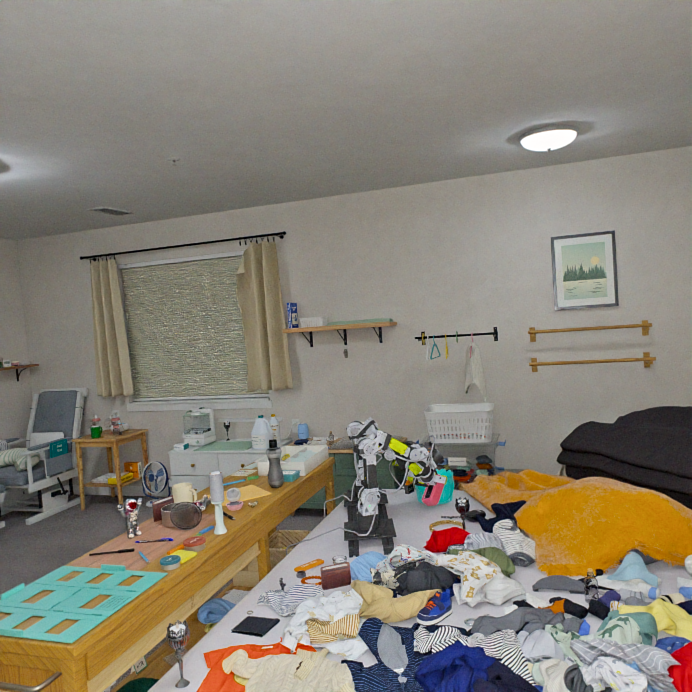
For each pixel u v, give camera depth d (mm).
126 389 5423
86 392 5673
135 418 5582
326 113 2880
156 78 2334
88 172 3609
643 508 2077
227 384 5323
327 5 1884
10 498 5426
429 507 2854
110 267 5366
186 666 1666
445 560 2066
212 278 5288
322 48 2182
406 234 4699
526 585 1992
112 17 1860
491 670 1347
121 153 3276
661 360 4220
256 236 4971
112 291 5369
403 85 2597
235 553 2265
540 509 2337
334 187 4540
